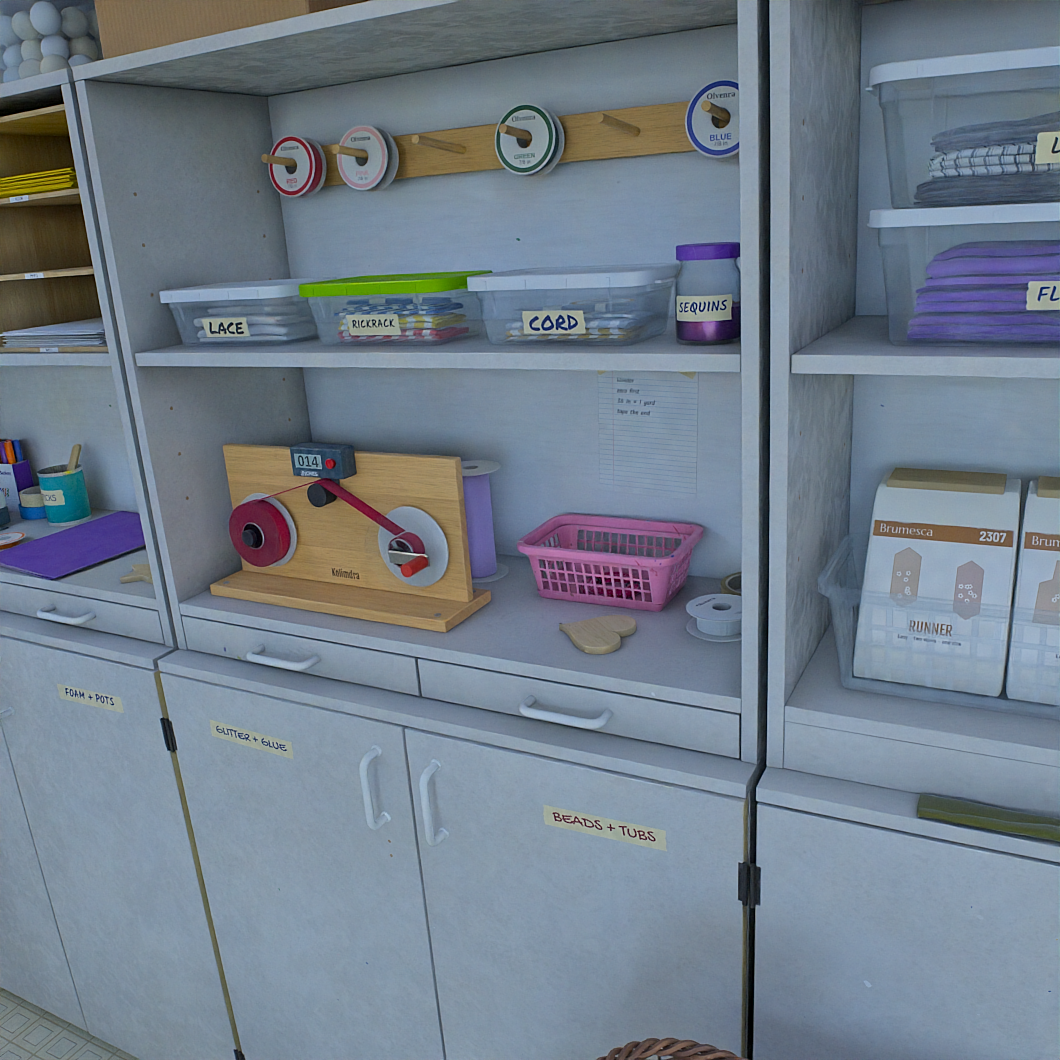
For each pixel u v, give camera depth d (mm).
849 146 1030
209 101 1325
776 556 926
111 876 1587
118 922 1623
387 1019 1357
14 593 1543
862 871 937
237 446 1356
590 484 1365
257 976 1476
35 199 1270
